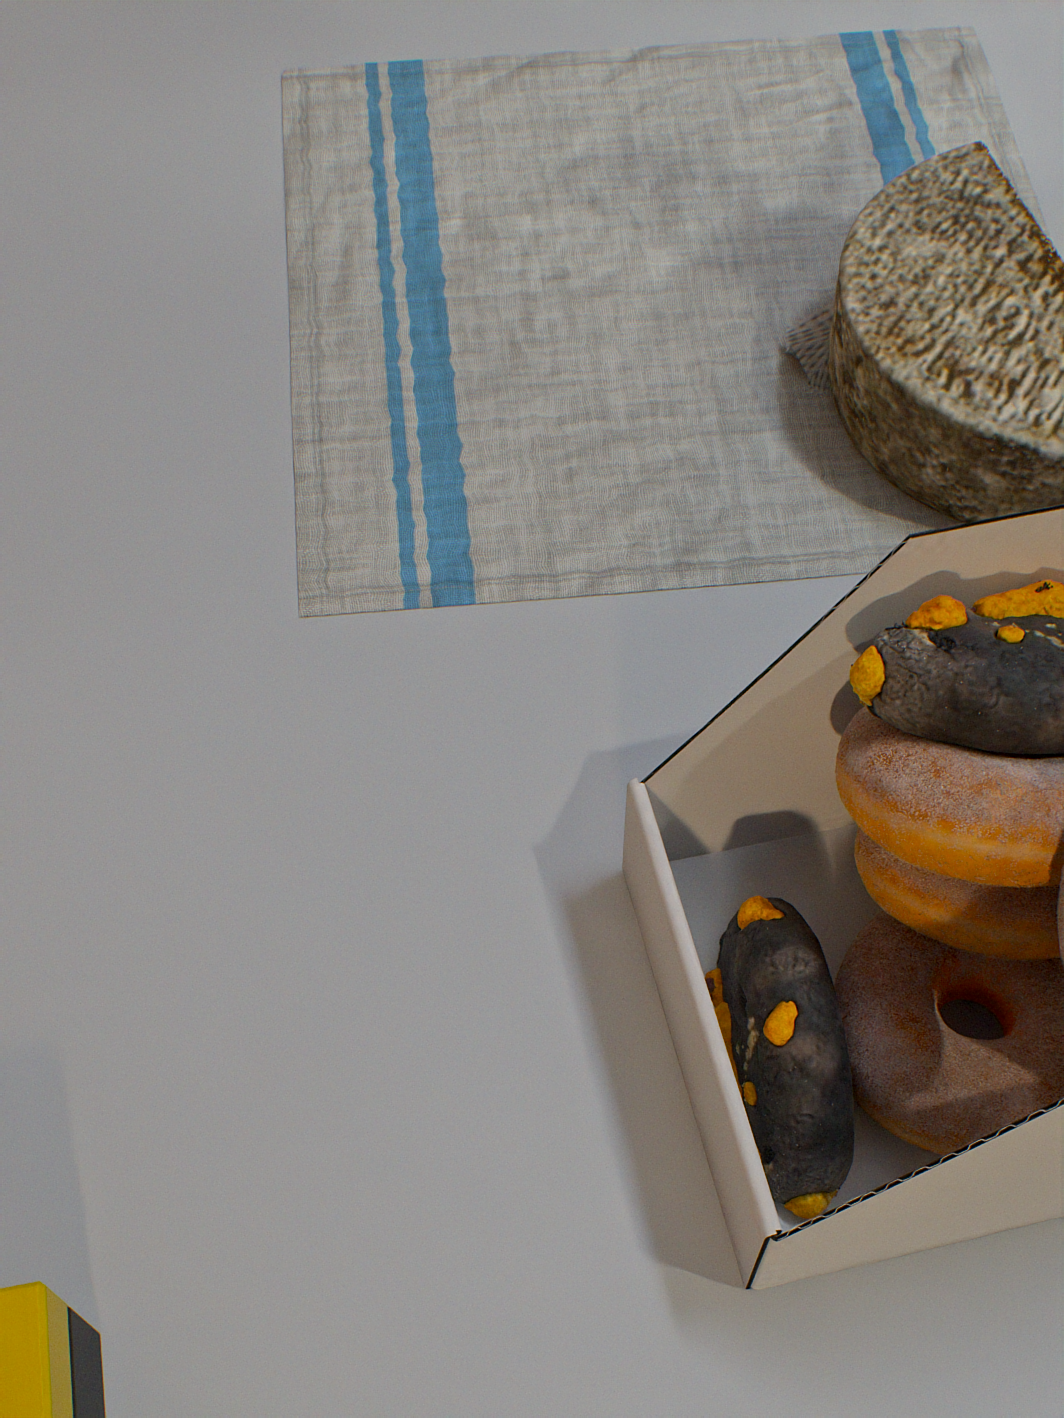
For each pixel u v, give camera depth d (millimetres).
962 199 584
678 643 550
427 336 618
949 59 700
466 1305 441
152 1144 463
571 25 712
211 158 668
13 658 545
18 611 555
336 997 485
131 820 515
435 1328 438
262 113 682
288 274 634
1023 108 686
